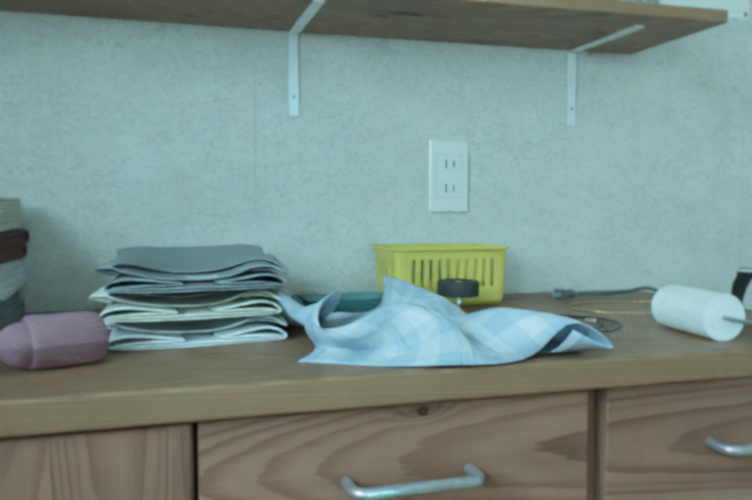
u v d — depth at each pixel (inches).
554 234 50.91
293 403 24.76
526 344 28.09
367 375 25.54
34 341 25.56
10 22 40.52
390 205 47.37
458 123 48.44
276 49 44.77
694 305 32.45
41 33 40.99
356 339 27.84
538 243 50.59
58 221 41.73
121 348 29.71
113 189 42.48
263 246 45.14
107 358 28.40
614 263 52.42
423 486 25.41
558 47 49.38
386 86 46.89
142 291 29.71
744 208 55.43
